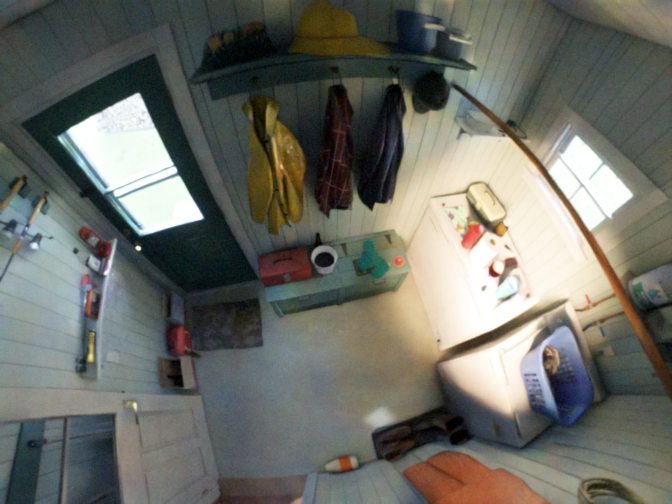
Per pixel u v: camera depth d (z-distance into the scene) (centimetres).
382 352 192.4
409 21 53.7
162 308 181.8
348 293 195.7
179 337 175.8
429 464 94.8
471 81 90.9
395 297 217.8
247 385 175.9
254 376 180.5
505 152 142.7
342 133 97.0
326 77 82.9
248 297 217.4
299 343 197.0
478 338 193.0
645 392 48.4
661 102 35.6
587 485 29.7
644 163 47.8
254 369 183.7
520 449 74.1
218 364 183.7
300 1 53.5
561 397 78.1
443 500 54.7
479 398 117.2
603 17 35.4
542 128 100.4
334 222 174.7
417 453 131.6
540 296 130.0
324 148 102.2
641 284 49.5
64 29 31.6
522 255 147.1
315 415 164.6
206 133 92.2
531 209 130.4
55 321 66.4
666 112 35.2
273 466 137.7
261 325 203.3
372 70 82.7
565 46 62.4
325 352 193.2
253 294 219.0
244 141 102.6
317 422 161.4
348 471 131.0
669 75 30.5
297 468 137.9
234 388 173.5
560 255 108.9
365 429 157.5
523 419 80.5
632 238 58.7
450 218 157.5
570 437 58.9
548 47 67.5
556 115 86.4
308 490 104.2
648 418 38.4
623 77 44.8
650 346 26.8
